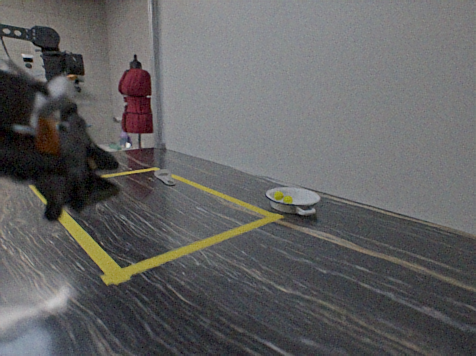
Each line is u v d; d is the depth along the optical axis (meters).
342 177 1.024
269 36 1.162
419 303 0.500
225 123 1.433
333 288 0.533
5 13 2.889
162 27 1.711
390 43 0.851
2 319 0.437
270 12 1.141
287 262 0.614
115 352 0.387
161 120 1.882
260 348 0.400
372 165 0.942
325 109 1.033
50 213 0.370
